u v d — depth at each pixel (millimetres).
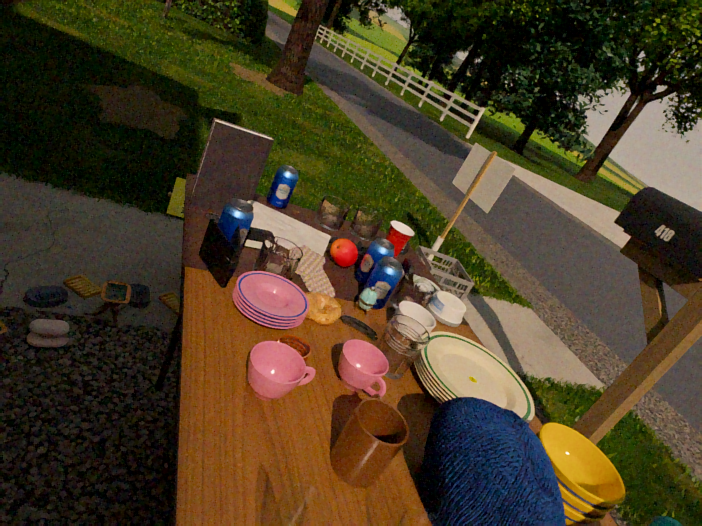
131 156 3002
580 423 2103
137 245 2182
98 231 2141
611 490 728
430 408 852
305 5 7666
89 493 1166
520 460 551
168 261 2181
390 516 611
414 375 922
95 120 3253
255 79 7781
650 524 585
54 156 2560
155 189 2753
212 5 11952
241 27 12384
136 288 1891
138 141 3268
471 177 3472
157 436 1385
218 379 686
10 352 1408
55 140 2728
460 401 656
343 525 570
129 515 1164
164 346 1708
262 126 5214
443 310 1170
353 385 775
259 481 572
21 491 1103
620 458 2445
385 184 5299
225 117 4850
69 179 2421
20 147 2482
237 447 600
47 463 1183
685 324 1813
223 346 751
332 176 4705
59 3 6024
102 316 1700
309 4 7633
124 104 3807
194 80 5707
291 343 812
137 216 2403
